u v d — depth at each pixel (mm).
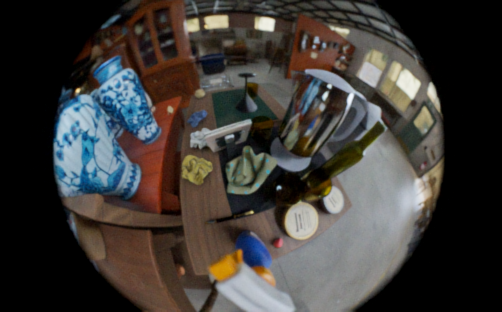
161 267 139
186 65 1258
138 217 130
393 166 1065
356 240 549
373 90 2209
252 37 4748
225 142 320
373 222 606
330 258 511
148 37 642
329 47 2068
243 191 249
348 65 2722
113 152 150
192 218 229
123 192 184
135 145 344
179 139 1345
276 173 317
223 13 3008
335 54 2368
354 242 543
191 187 282
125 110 191
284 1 1528
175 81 1382
